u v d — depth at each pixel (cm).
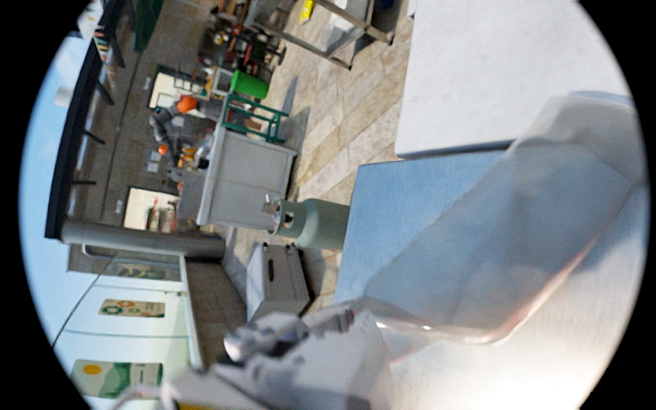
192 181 246.9
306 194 257.8
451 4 32.4
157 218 920.8
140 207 892.3
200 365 205.5
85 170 566.8
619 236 13.2
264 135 326.6
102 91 488.4
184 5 645.5
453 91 30.4
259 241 353.9
